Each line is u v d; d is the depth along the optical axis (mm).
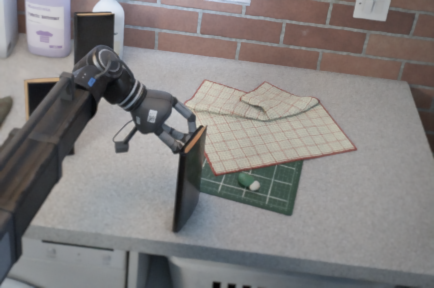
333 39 1687
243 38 1702
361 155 1439
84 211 1207
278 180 1335
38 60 1628
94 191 1255
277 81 1664
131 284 1316
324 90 1651
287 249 1181
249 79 1658
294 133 1473
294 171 1364
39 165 880
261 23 1678
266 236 1202
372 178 1376
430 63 1704
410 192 1351
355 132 1511
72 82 1013
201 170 1217
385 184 1364
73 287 1353
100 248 1287
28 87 1232
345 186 1345
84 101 1031
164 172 1323
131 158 1349
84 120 1048
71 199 1230
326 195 1316
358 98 1636
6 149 848
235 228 1211
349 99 1628
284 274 1362
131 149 1373
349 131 1512
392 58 1703
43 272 1337
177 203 1151
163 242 1169
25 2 1596
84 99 1034
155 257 1689
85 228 1172
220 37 1705
